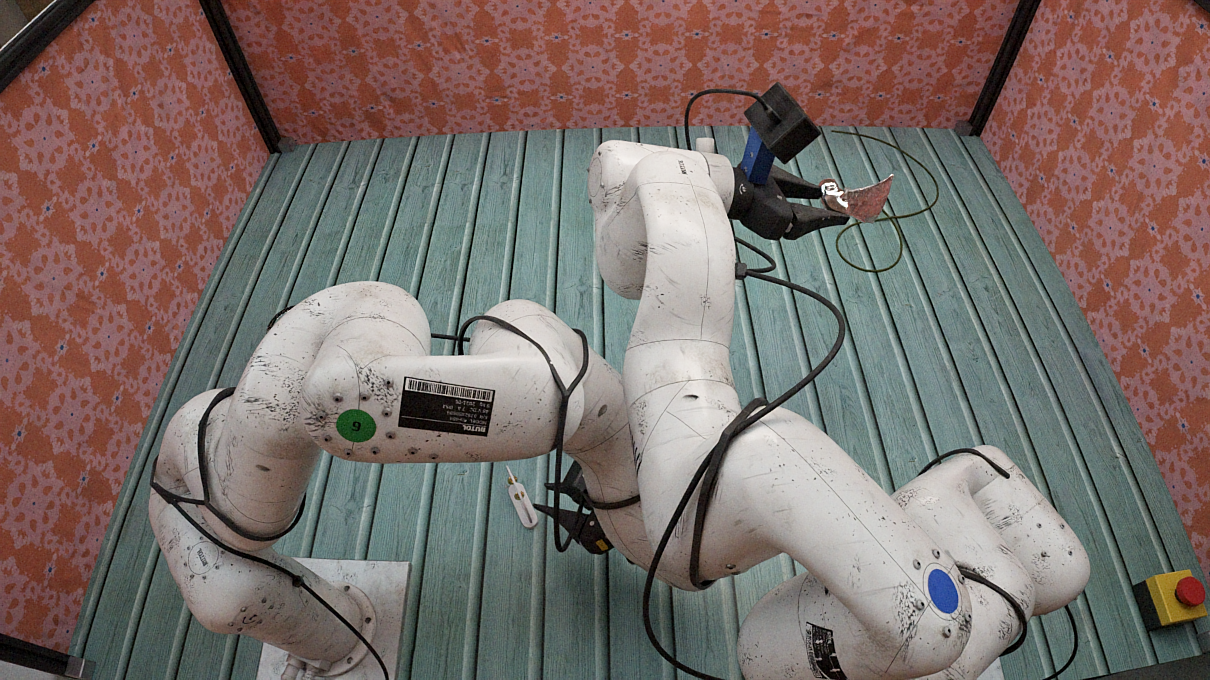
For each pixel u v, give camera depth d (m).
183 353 1.073
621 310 1.104
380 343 0.422
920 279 1.131
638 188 0.492
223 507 0.485
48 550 0.745
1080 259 1.075
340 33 1.215
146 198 0.992
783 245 1.189
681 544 0.383
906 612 0.318
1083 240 1.064
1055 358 1.016
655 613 0.800
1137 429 0.925
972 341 1.044
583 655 0.770
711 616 0.795
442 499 0.902
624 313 1.100
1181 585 0.698
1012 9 1.161
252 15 1.167
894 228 1.212
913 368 1.015
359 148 1.415
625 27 1.228
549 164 1.351
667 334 0.456
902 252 1.173
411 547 0.859
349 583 0.803
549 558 0.848
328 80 1.303
